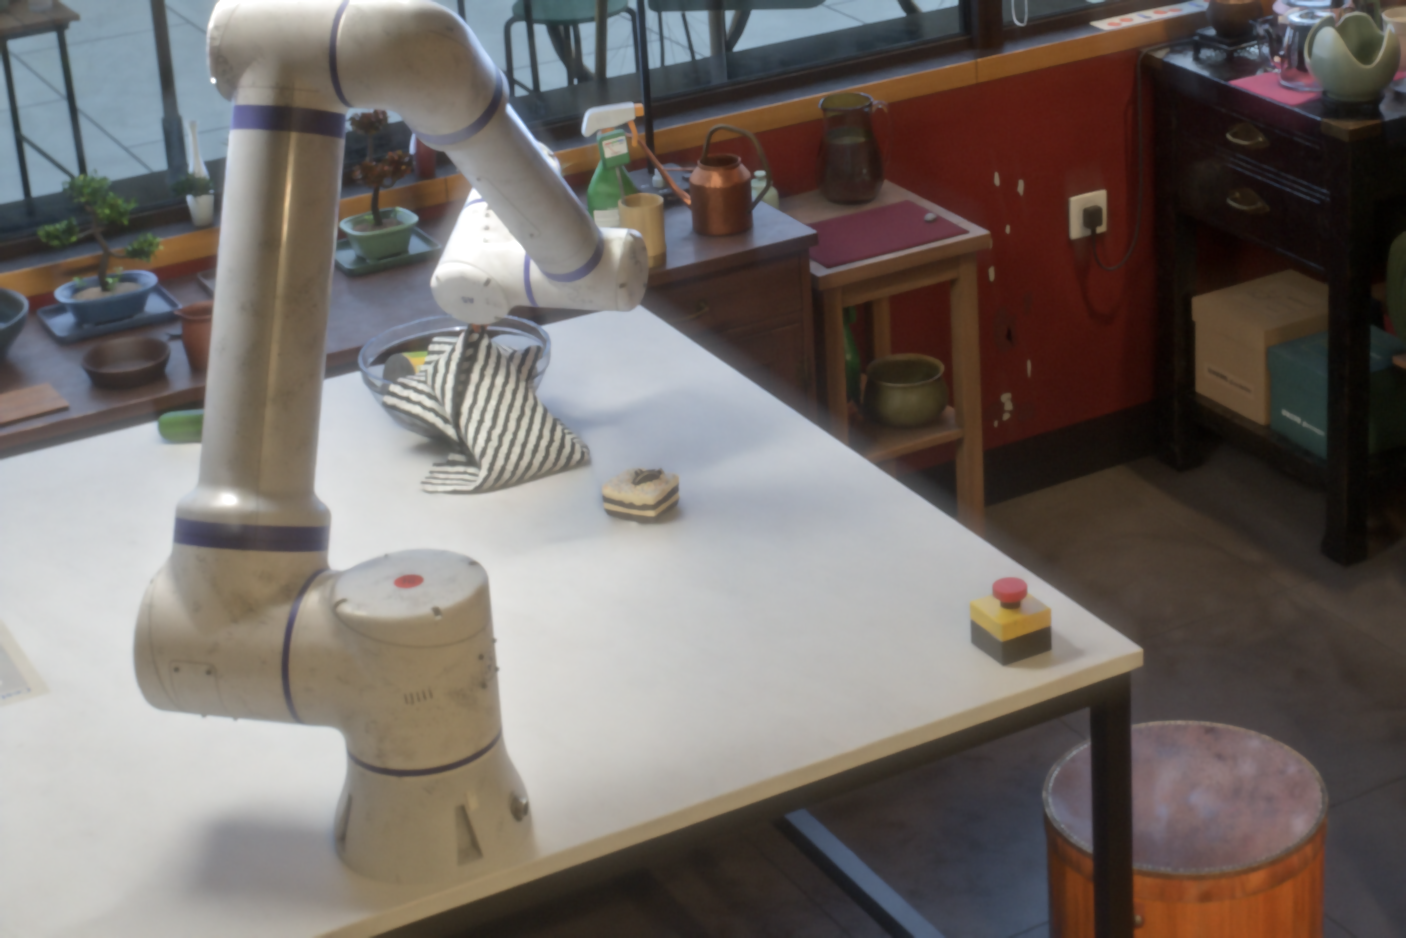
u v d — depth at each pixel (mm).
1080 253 5439
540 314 4319
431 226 4645
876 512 3564
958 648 3224
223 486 2850
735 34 7968
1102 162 5413
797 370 4613
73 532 3592
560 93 5130
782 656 3221
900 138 5148
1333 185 4984
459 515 3599
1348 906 4165
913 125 5156
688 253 4483
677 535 3523
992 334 5373
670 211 4672
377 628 2748
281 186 2878
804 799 3018
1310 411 5237
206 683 2818
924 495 5381
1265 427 5368
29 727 3131
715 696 3141
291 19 2895
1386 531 5309
